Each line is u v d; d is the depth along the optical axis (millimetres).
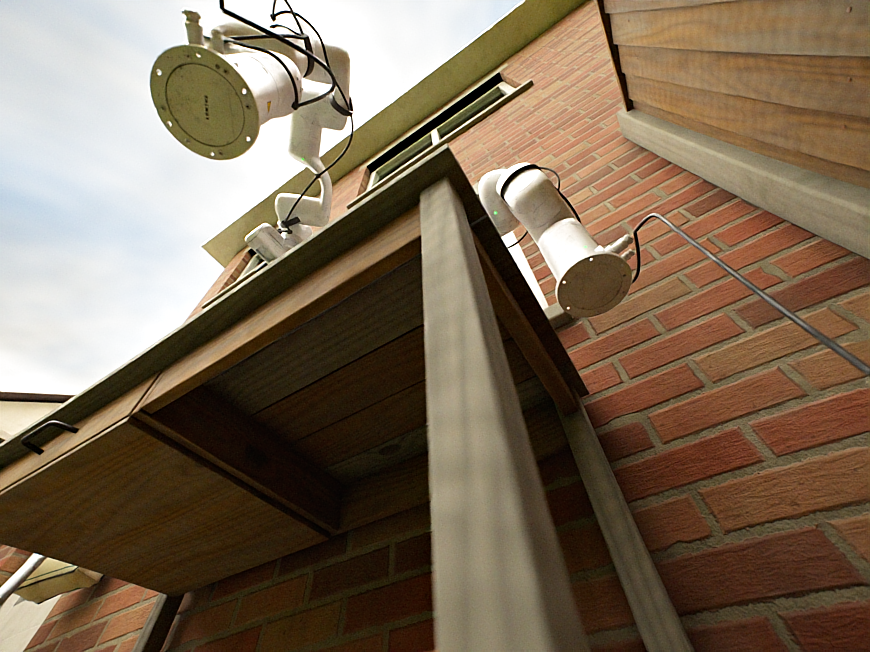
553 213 825
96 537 830
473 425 209
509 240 1591
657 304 875
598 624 557
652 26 1019
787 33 672
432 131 3823
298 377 747
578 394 796
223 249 4917
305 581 891
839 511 508
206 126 512
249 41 728
